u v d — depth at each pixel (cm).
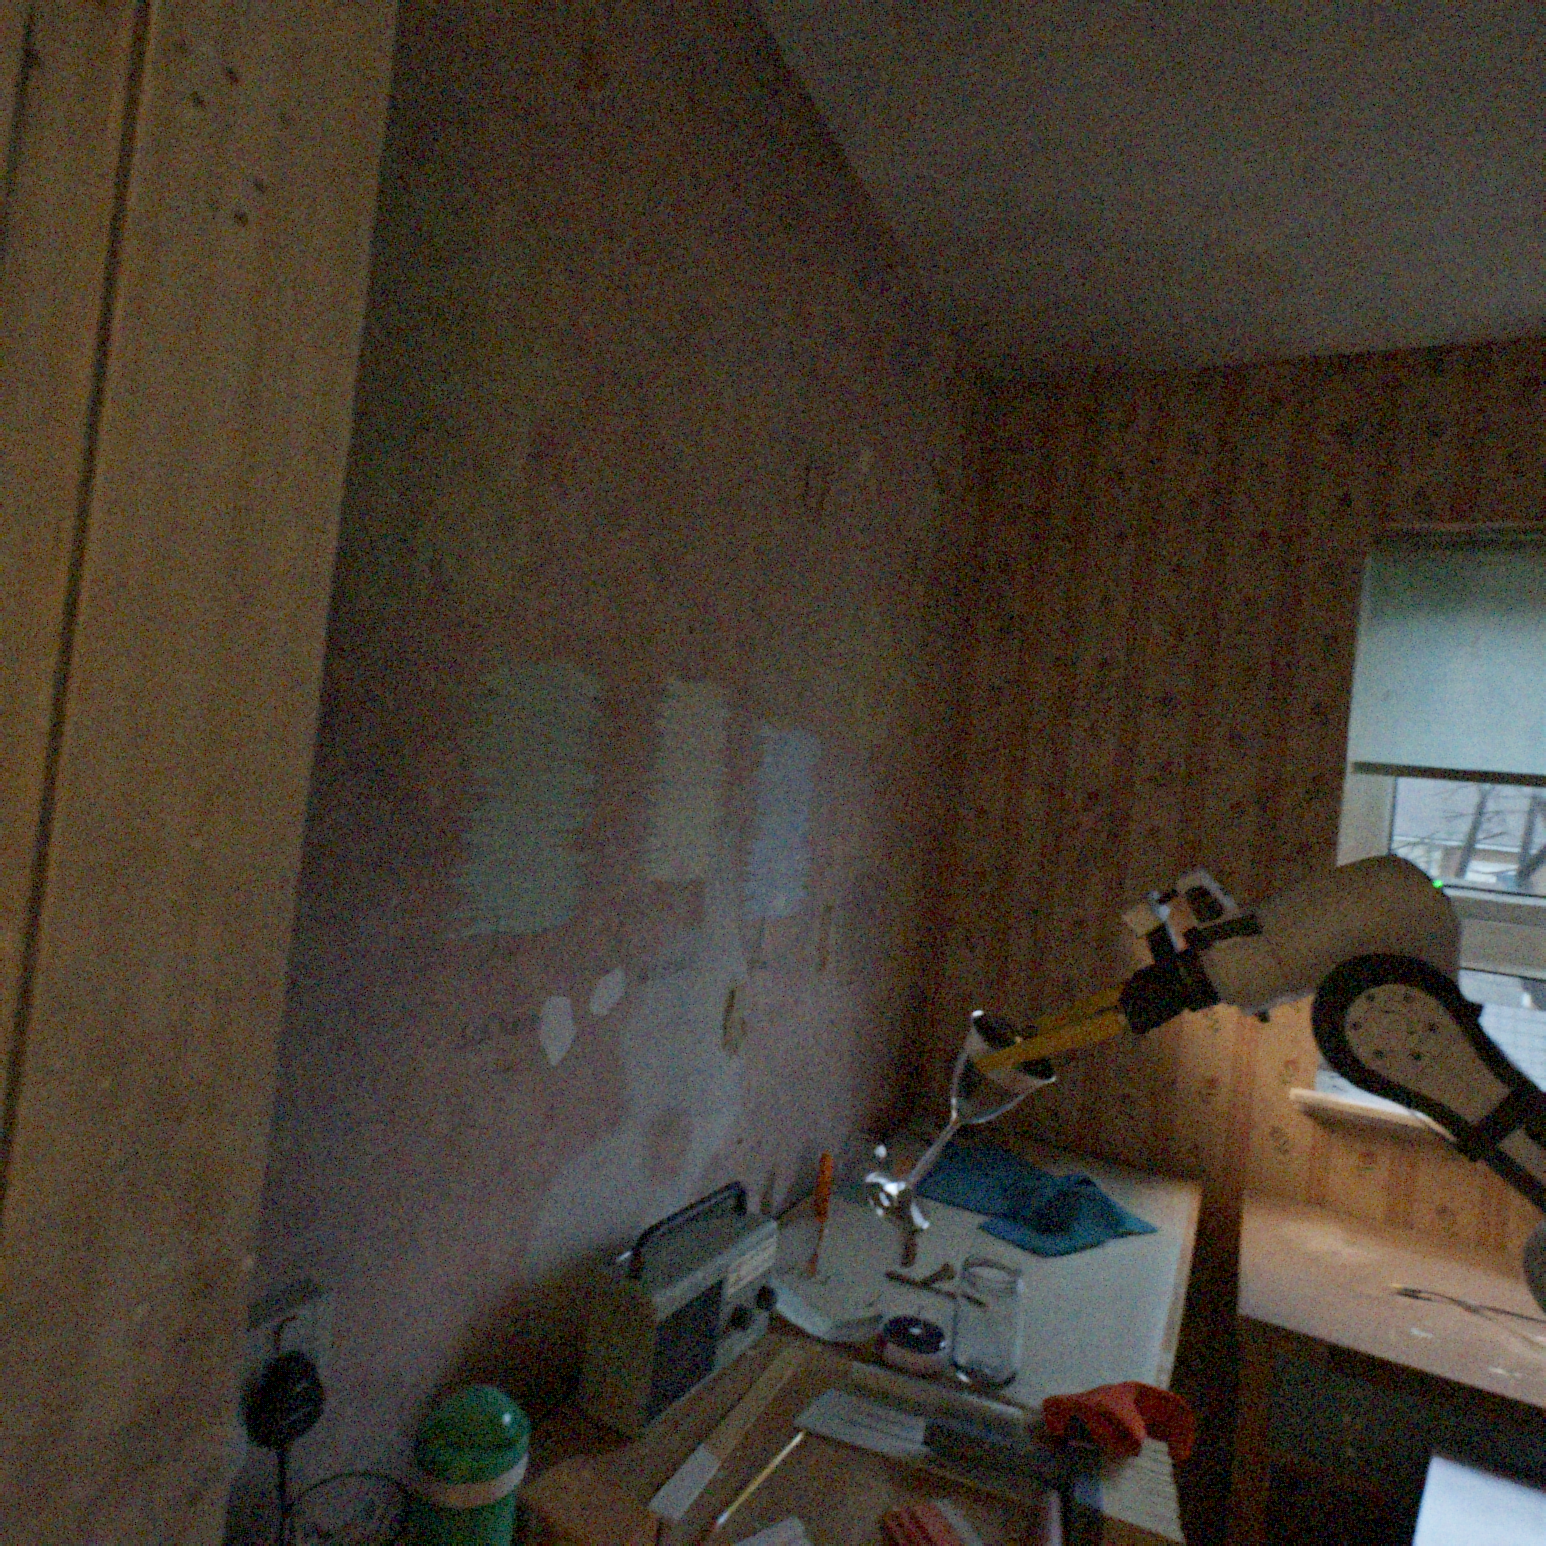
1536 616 175.2
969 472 208.4
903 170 144.5
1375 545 184.9
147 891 43.8
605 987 106.4
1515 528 174.3
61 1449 42.6
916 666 188.8
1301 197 141.1
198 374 43.9
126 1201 44.1
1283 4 108.8
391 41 51.1
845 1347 115.9
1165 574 196.3
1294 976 78.9
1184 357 192.7
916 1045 209.7
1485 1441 123.3
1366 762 184.9
